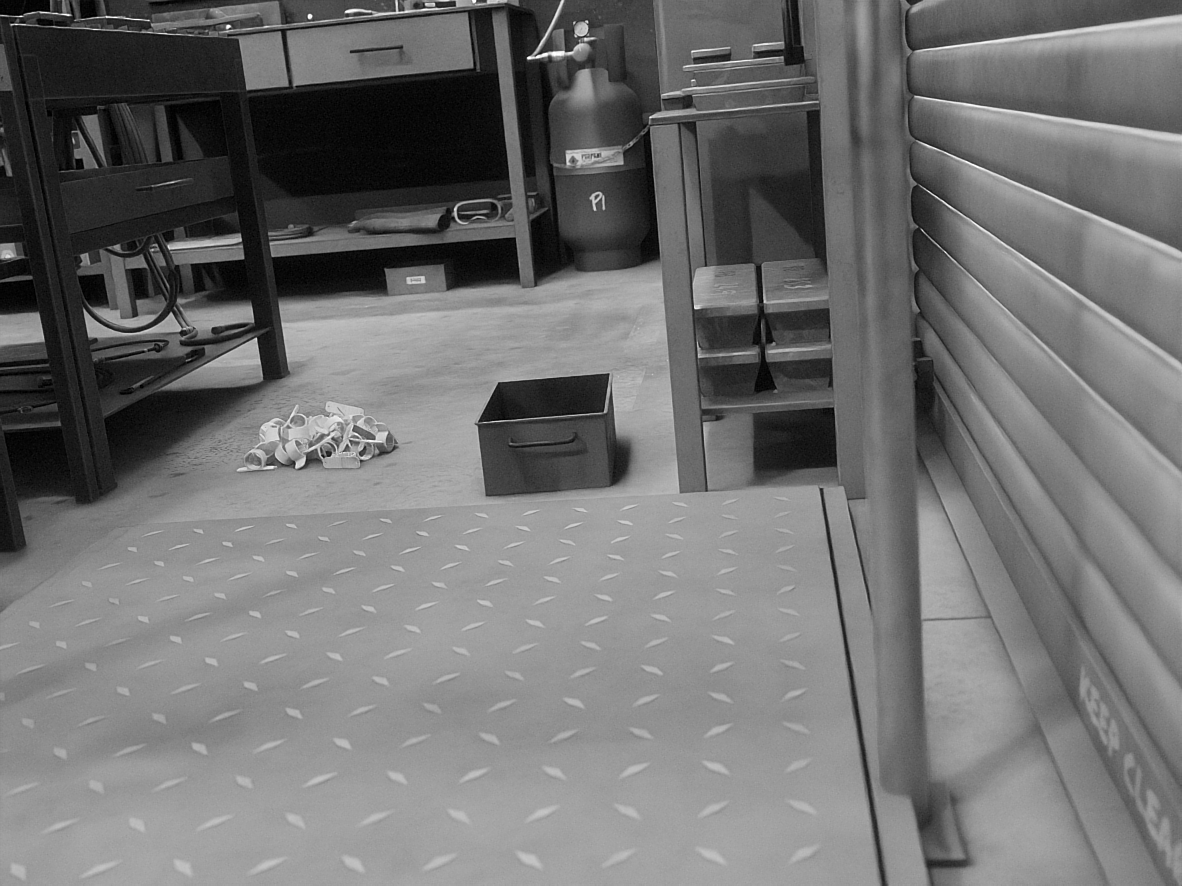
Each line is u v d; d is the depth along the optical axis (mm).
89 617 1669
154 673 1479
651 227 4950
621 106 4540
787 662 1354
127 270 4610
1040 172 1302
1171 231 899
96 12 4971
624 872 1022
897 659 1073
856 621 1455
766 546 1692
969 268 1800
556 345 3407
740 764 1165
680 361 1962
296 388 3181
